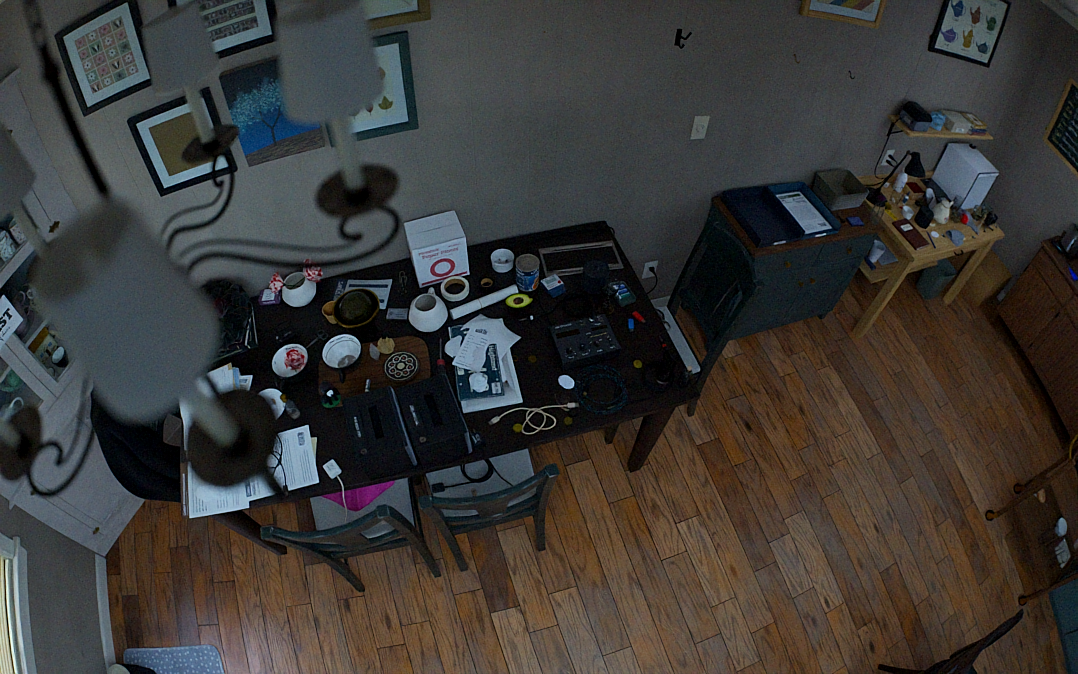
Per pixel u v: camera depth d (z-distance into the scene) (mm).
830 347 2877
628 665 1878
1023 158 2618
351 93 450
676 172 2220
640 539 2224
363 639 1899
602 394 1785
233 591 1950
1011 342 2944
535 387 1795
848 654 1824
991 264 3016
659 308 2402
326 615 1946
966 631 1774
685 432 2547
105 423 1404
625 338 1925
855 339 2918
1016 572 1916
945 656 1716
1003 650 1639
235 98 1329
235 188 1617
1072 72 1835
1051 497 1914
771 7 1630
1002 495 2231
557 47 1603
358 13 410
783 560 2141
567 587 2090
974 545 2071
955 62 2009
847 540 2178
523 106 1758
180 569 1968
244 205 1685
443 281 2033
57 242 224
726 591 2066
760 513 2287
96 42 968
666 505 2321
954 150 2498
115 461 1472
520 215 2167
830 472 2403
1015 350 2899
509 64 1609
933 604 1911
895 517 2229
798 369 2780
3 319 1152
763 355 2833
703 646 1917
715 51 1756
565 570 2136
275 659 1786
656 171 2184
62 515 1612
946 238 2421
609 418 1731
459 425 1521
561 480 2391
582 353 1818
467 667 1860
